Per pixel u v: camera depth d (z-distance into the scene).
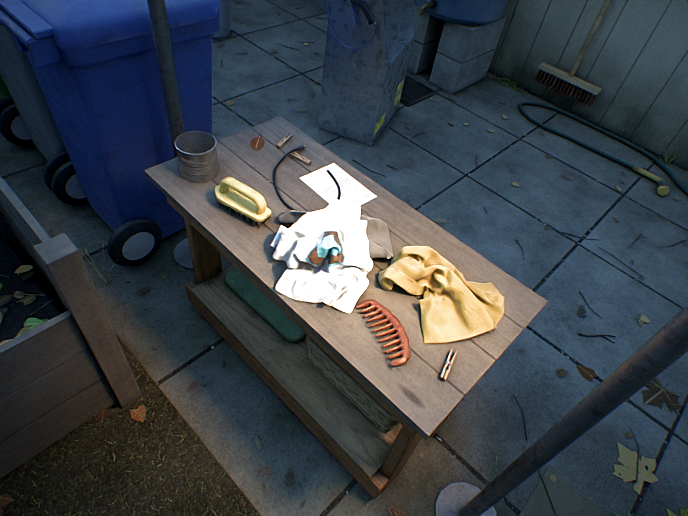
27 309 1.257
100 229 1.864
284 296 1.001
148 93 1.399
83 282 1.004
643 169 2.586
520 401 1.574
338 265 0.999
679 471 1.476
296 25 3.394
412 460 1.400
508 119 2.842
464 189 2.323
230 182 1.103
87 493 1.238
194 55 1.431
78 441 1.322
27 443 1.208
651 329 1.856
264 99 2.664
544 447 0.906
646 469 1.467
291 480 1.316
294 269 1.006
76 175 1.832
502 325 1.019
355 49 2.164
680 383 1.700
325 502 1.294
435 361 0.938
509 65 3.155
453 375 0.921
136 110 1.406
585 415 0.791
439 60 2.916
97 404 1.324
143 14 1.238
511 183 2.404
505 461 1.431
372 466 1.237
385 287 1.036
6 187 1.096
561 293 1.928
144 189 1.617
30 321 1.217
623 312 1.899
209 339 1.592
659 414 1.604
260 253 1.075
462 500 1.334
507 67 3.171
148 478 1.280
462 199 2.268
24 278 1.325
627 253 2.145
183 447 1.345
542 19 2.875
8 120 2.014
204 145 1.243
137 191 1.600
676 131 2.663
